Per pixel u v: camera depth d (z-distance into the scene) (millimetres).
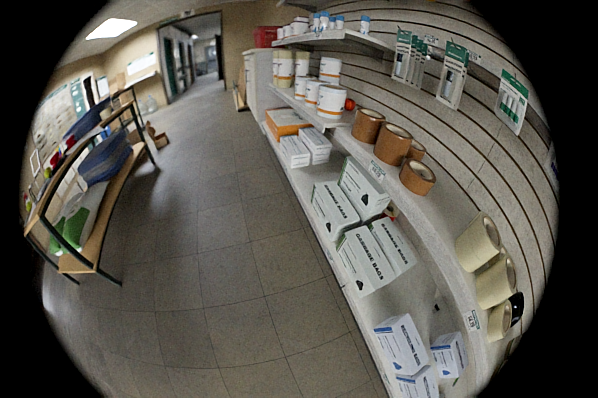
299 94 798
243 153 1447
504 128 149
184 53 3829
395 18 303
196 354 465
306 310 662
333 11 574
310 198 841
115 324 407
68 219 323
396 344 313
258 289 721
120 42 1034
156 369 333
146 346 407
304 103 774
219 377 406
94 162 669
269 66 1169
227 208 1033
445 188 391
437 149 455
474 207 337
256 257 831
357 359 485
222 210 1021
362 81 705
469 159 328
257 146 1530
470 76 191
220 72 5133
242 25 2251
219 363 457
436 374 214
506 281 88
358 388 373
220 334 556
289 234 930
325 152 984
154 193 1097
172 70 3260
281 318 634
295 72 1018
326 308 667
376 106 690
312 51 984
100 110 570
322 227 730
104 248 710
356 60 668
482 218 190
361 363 467
